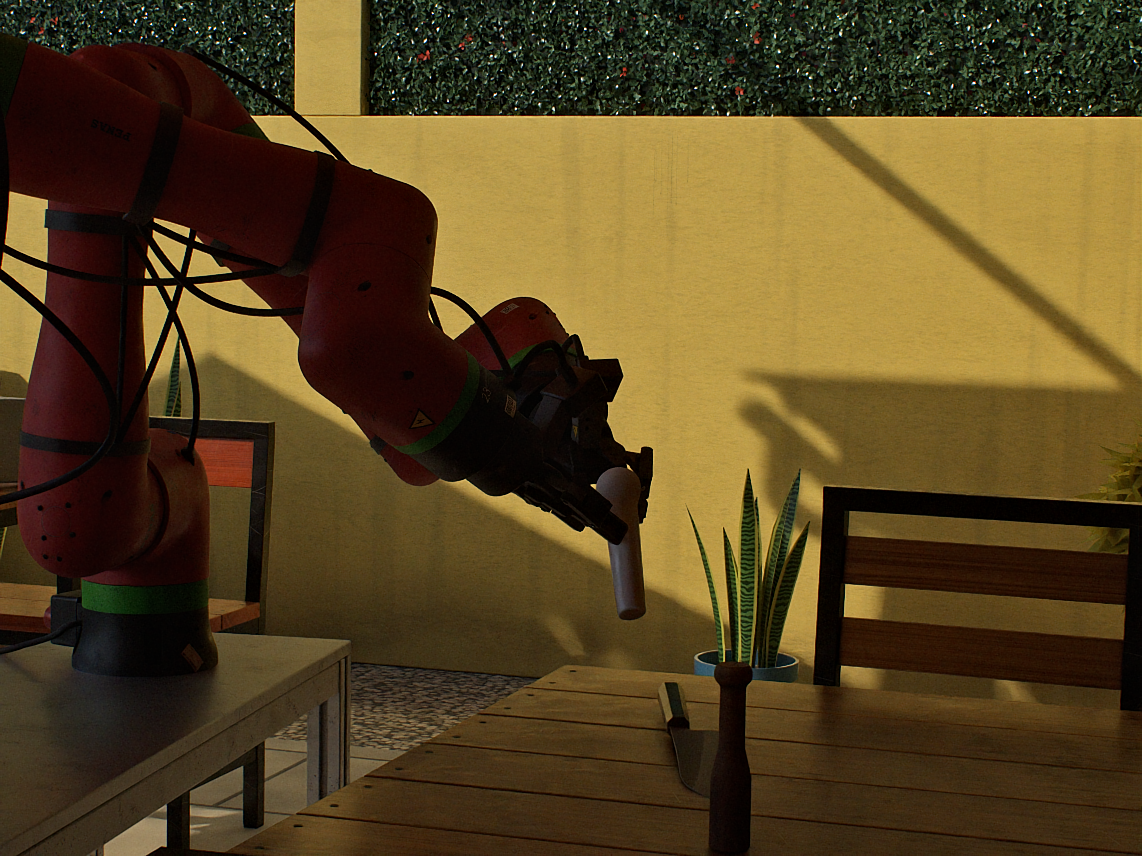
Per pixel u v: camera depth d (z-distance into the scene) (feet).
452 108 19.498
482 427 6.275
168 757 6.765
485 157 19.347
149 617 7.816
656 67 18.896
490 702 18.541
